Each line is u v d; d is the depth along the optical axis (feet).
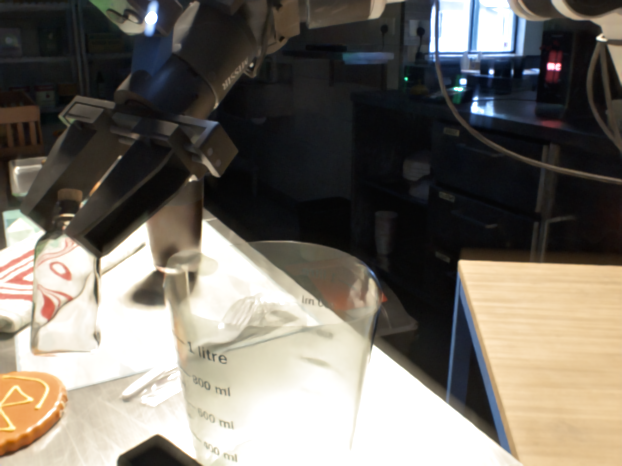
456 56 22.801
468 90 7.110
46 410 1.392
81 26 14.828
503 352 1.883
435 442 1.336
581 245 5.432
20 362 1.649
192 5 1.305
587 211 5.318
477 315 2.132
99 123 1.238
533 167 5.670
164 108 1.185
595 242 5.289
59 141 1.277
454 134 6.609
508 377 1.745
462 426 1.390
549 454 1.416
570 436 1.479
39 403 1.412
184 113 1.207
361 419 1.419
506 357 1.853
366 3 1.383
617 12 1.460
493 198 6.318
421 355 7.271
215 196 14.269
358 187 8.831
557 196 5.599
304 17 1.411
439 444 1.329
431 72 7.851
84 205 1.100
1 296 1.948
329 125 10.956
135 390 1.501
